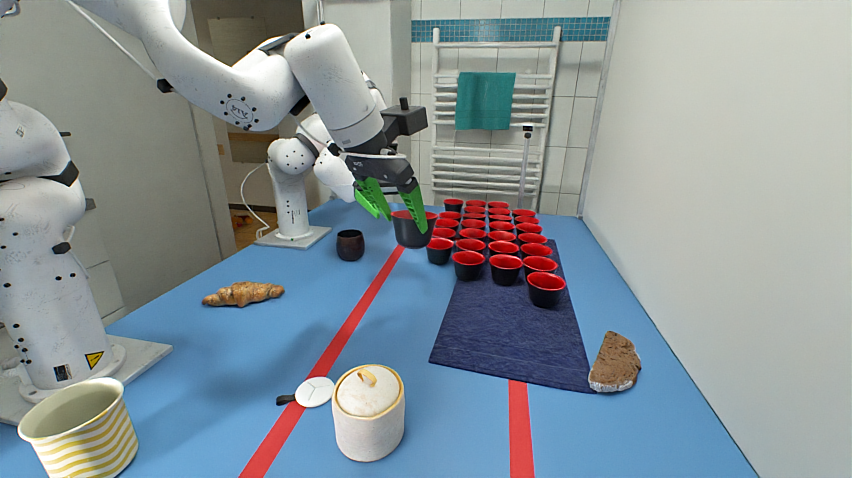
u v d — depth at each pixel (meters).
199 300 0.805
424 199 2.090
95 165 1.636
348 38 1.519
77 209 0.552
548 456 0.467
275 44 0.417
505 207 1.370
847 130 0.373
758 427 0.455
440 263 0.996
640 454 0.473
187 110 2.114
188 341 0.670
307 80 0.404
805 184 0.418
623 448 0.481
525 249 1.001
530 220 1.257
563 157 1.859
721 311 0.546
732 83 0.567
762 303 0.467
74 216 0.545
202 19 3.303
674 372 0.620
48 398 0.418
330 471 0.442
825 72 0.405
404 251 1.091
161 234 2.003
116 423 0.421
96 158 1.638
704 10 0.668
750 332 0.483
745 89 0.536
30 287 0.477
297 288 0.865
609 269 1.002
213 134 2.348
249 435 0.487
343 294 0.843
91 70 1.590
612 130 1.150
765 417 0.446
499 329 0.720
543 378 0.594
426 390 0.569
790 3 0.464
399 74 1.658
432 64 1.748
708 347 0.569
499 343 0.678
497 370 0.609
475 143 1.923
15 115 0.457
